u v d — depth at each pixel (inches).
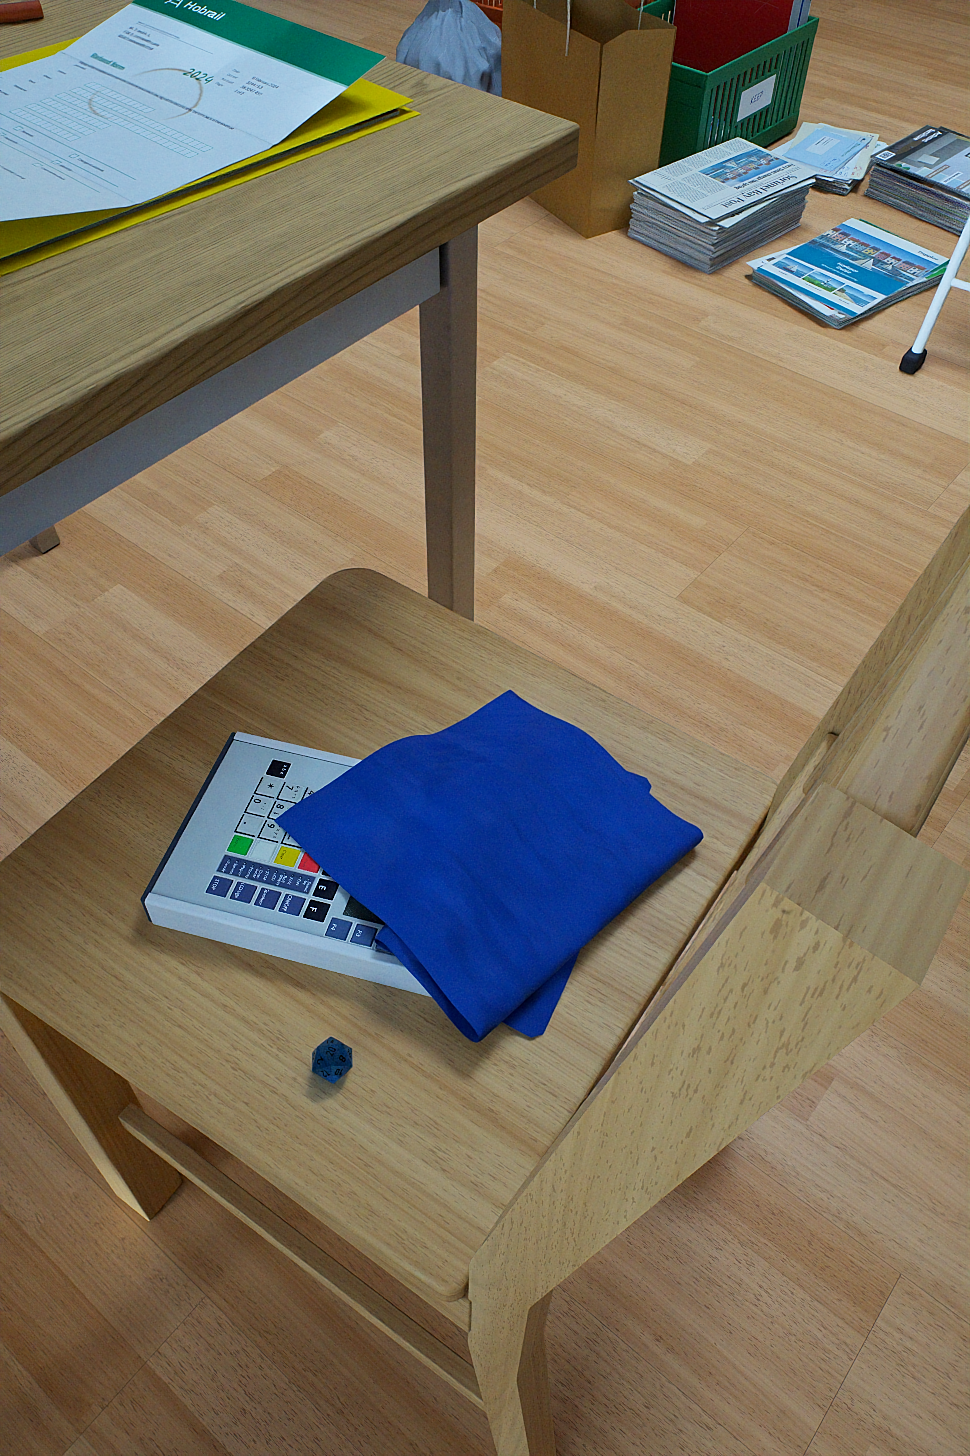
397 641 32.33
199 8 29.83
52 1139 40.77
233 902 25.65
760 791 29.04
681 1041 10.36
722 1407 35.61
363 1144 23.11
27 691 54.63
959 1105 41.97
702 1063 10.40
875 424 69.56
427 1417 35.34
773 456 67.35
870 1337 36.94
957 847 49.41
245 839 26.73
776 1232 39.01
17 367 20.77
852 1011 8.52
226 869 26.22
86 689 54.76
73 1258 38.20
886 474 66.36
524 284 79.87
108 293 22.49
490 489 65.02
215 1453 34.66
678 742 30.06
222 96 27.64
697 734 53.38
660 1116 11.65
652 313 77.58
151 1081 23.91
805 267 79.71
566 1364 36.33
